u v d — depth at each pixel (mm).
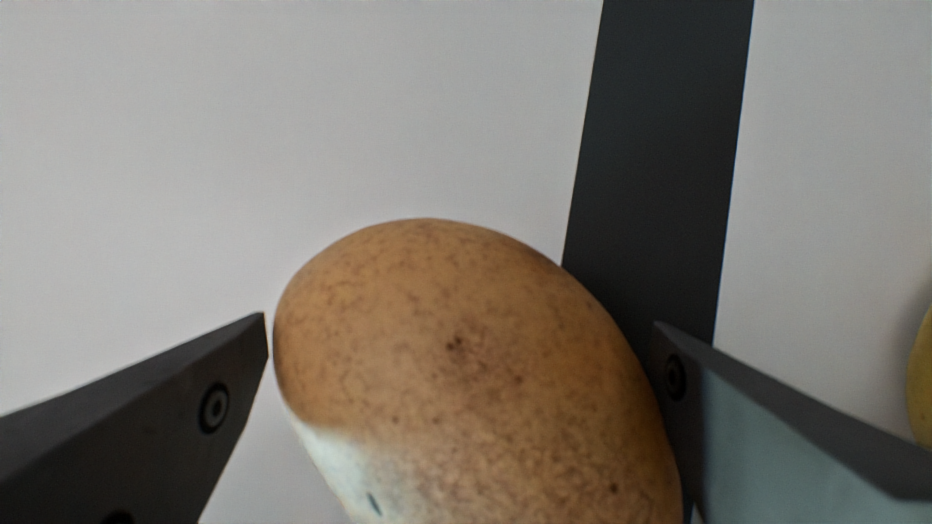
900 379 134
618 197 148
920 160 142
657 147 149
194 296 156
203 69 167
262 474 147
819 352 137
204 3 170
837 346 137
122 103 168
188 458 85
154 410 77
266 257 156
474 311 92
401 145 157
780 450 73
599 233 147
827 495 65
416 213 153
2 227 166
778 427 73
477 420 87
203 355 87
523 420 87
